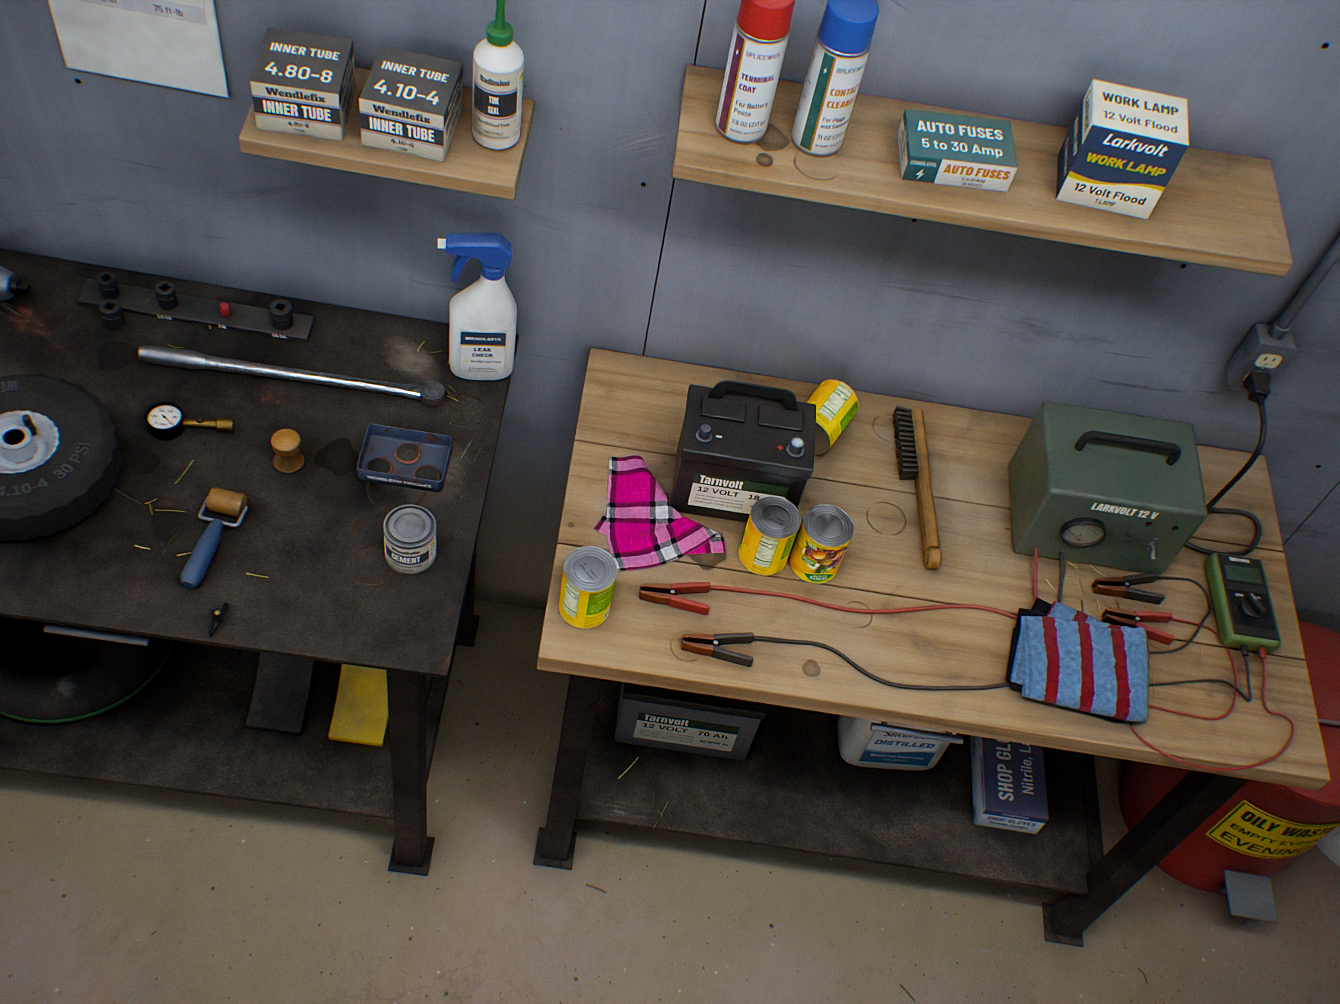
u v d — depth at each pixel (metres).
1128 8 1.780
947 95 1.904
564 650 2.026
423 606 2.037
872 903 2.784
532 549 2.874
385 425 2.212
